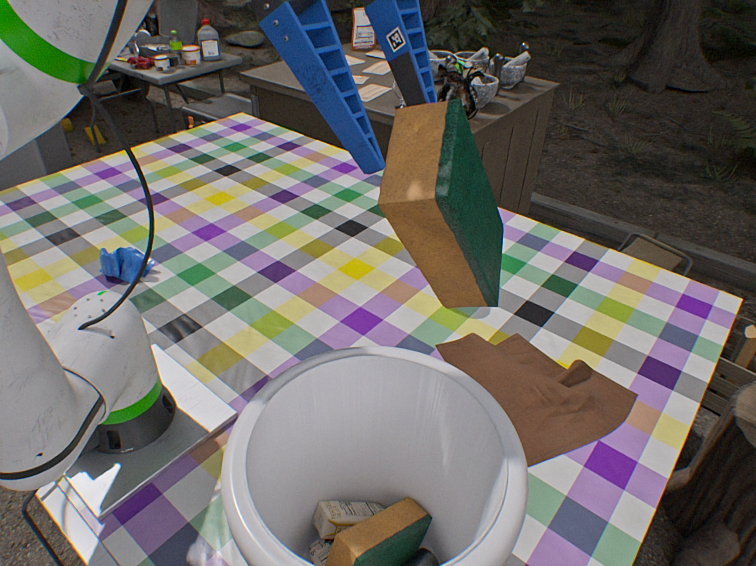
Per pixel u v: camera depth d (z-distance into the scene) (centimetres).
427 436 67.9
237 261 135.6
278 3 28.6
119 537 77.4
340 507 73.1
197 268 132.8
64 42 50.8
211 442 91.3
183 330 114.2
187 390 99.0
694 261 275.9
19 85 51.2
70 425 65.7
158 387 89.3
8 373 56.1
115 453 87.2
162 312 118.9
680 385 104.0
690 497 159.9
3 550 154.2
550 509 82.5
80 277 128.8
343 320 118.0
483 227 37.9
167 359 105.3
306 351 109.9
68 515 80.2
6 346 55.2
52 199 160.4
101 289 125.1
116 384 75.4
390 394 67.0
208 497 83.0
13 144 52.4
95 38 51.6
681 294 128.0
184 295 124.0
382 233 148.0
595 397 98.2
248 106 298.2
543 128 234.3
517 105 200.5
